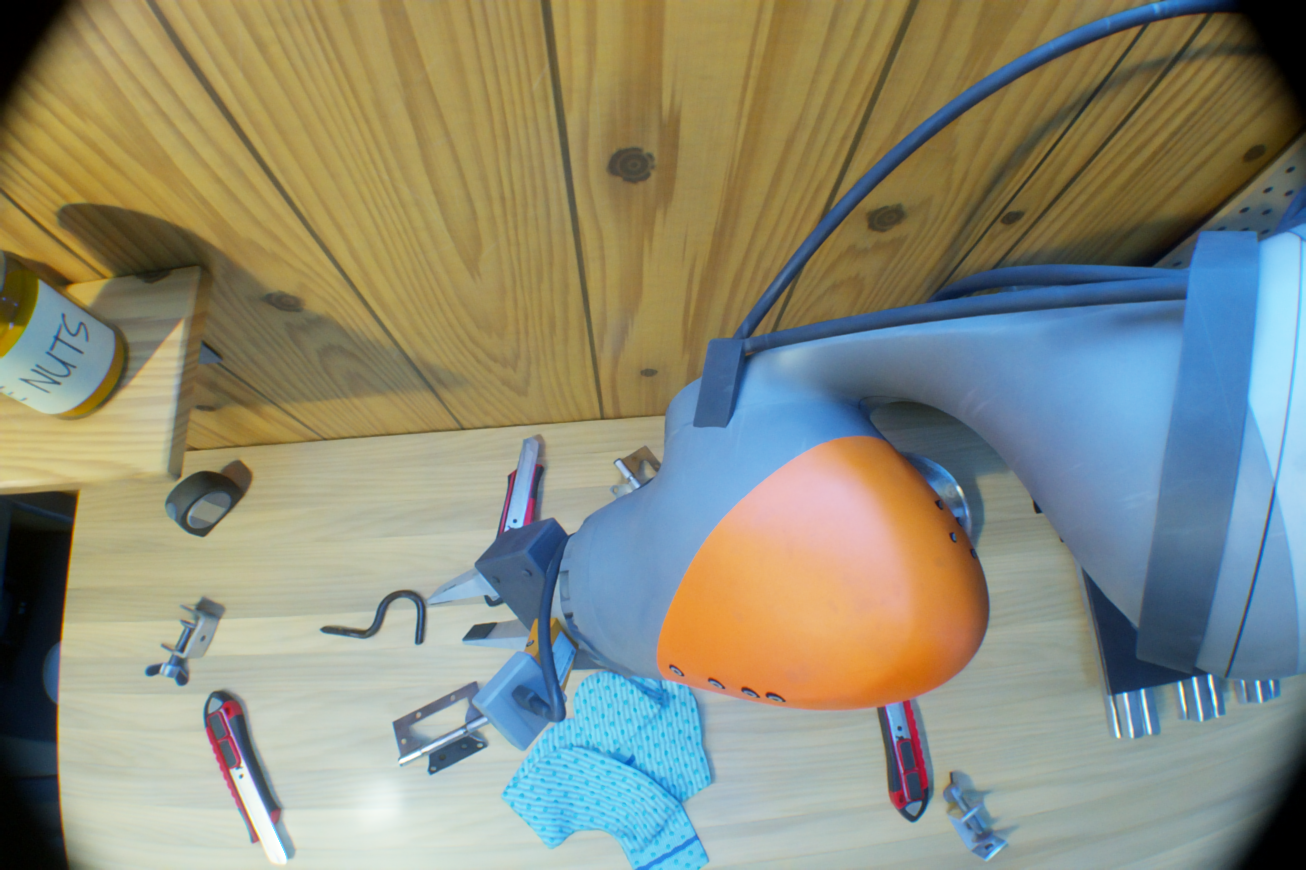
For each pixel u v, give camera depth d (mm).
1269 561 135
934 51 299
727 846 624
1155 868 612
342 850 610
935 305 204
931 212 429
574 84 306
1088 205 428
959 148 369
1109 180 401
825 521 231
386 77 289
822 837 628
